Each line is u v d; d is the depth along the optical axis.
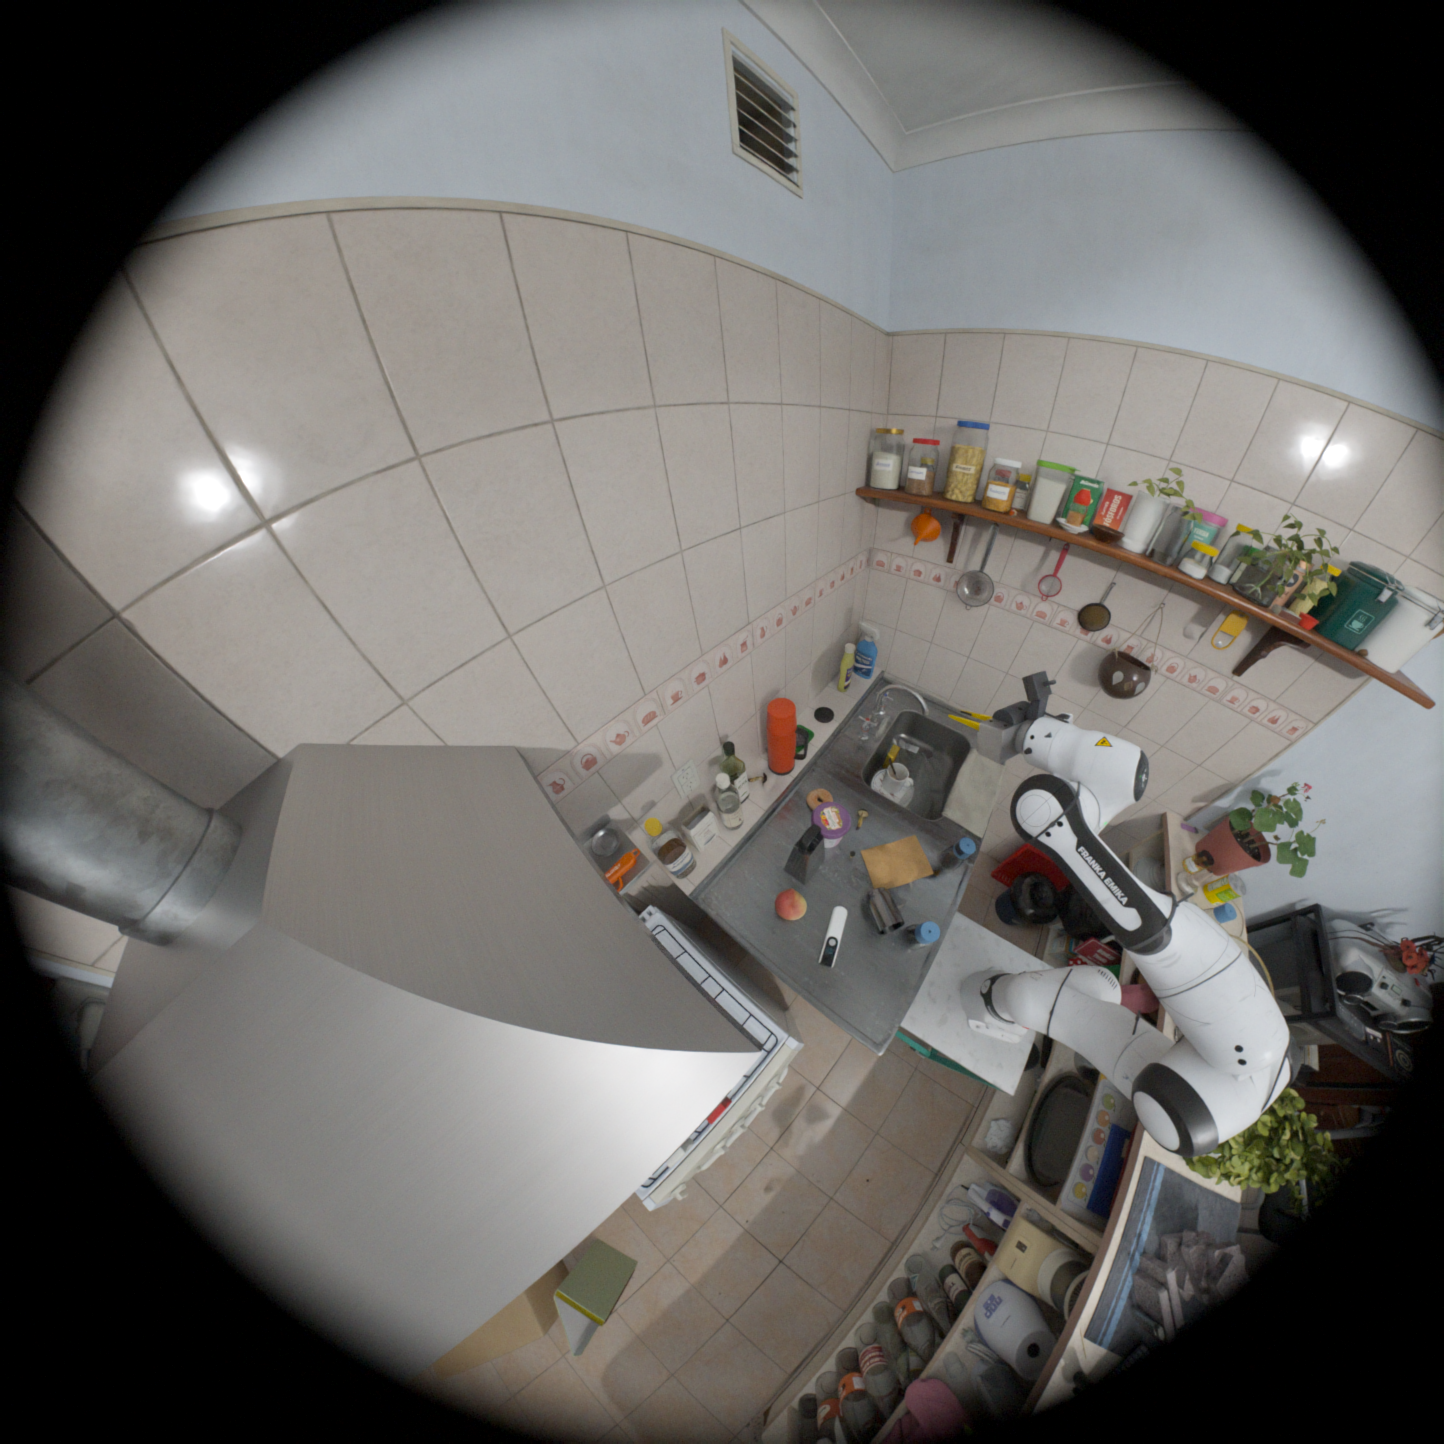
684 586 0.563
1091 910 0.874
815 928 0.756
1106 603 0.672
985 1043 0.556
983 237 0.354
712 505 0.524
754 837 0.957
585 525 0.382
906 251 0.459
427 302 0.143
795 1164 0.726
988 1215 0.390
